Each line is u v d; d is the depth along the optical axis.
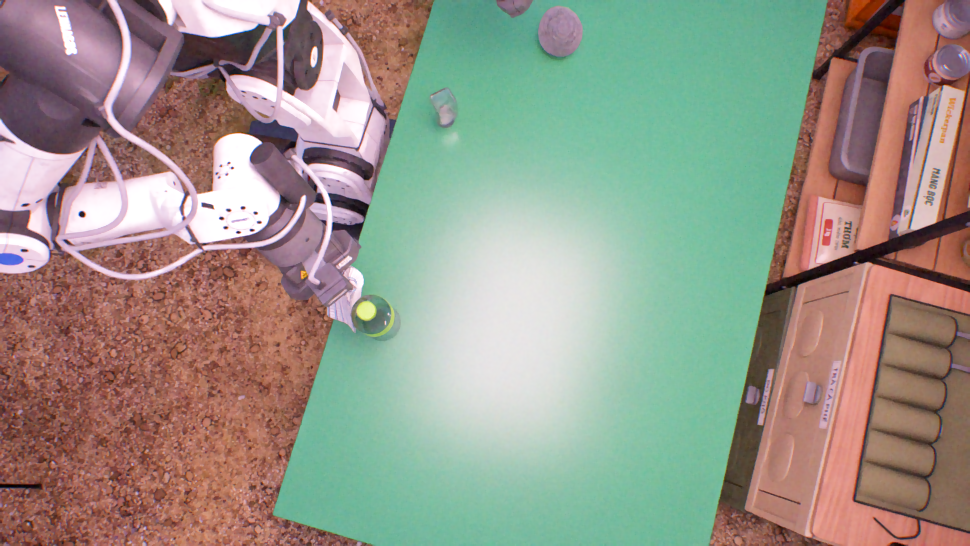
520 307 1.254
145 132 2.061
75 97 0.617
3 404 1.936
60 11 0.588
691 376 1.233
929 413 1.293
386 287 1.261
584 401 1.227
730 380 1.231
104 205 0.814
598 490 1.202
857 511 1.284
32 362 1.954
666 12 1.344
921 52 1.563
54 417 1.930
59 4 0.589
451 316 1.252
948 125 1.434
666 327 1.247
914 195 1.423
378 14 2.117
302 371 1.946
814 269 1.685
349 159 1.325
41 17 0.578
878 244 1.417
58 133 0.652
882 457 1.282
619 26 1.340
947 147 1.426
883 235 1.497
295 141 1.875
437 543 1.190
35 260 0.797
